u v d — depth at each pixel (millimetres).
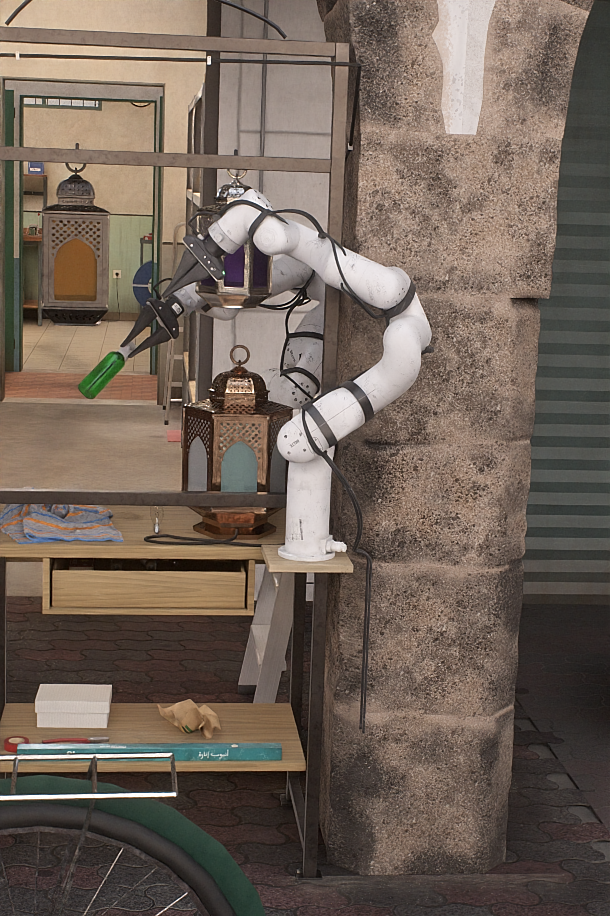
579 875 3751
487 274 3469
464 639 3621
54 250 3424
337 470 3280
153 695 4911
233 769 3628
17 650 5312
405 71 3368
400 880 3688
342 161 3363
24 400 10857
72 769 3588
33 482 8099
